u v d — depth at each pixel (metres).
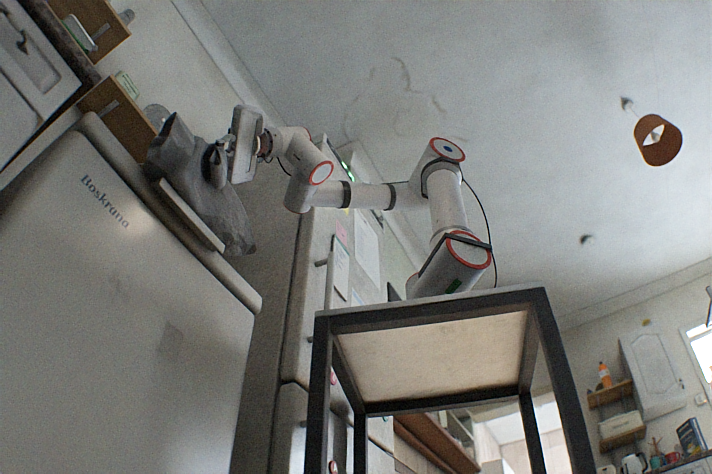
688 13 2.239
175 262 0.846
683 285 3.801
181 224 0.891
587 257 3.668
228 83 2.540
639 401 3.126
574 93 2.685
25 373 0.474
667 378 3.062
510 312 0.878
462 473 2.558
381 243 2.002
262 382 1.053
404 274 3.233
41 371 0.499
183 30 2.232
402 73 2.631
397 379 1.095
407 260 3.444
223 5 2.319
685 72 2.512
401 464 1.963
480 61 2.571
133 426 0.610
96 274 0.654
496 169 3.087
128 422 0.605
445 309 0.883
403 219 3.373
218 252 0.990
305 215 1.457
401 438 2.075
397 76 2.644
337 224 1.597
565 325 4.205
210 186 0.973
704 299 3.583
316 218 1.449
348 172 1.911
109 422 0.572
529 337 0.938
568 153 2.989
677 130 2.317
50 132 1.254
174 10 2.195
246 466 0.900
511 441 6.243
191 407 0.744
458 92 2.710
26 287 0.521
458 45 2.507
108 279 0.675
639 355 3.326
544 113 2.791
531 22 2.390
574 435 0.644
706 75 2.508
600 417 3.439
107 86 1.351
